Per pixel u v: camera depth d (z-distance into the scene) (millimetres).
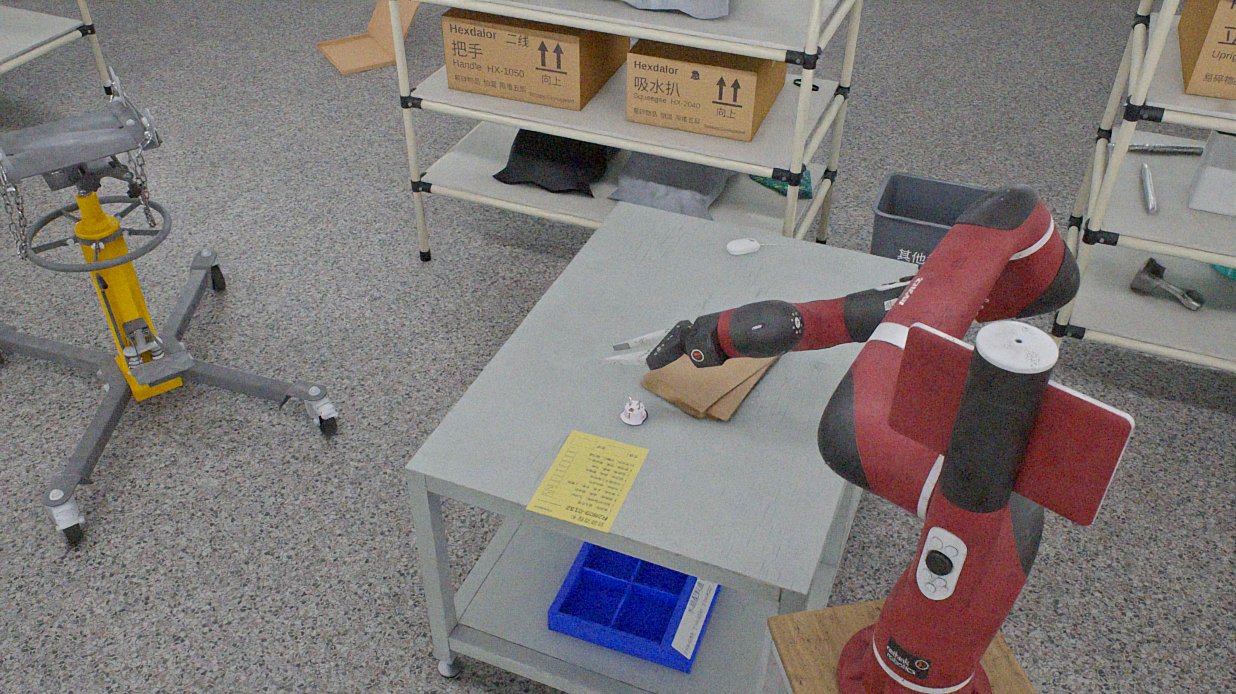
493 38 2971
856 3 3012
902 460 1337
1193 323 2704
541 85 3005
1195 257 2479
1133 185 2692
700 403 1971
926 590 1306
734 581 1691
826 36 2660
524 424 1945
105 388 2816
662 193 3100
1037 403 1125
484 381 2041
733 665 2081
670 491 1814
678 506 1786
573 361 2091
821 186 3276
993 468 1173
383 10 4835
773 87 3000
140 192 2624
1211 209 2580
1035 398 1116
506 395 2009
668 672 2068
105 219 2610
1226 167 2511
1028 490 1215
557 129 2961
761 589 1676
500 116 3016
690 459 1875
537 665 2079
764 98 2911
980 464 1175
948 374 1212
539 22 2951
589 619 2159
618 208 2554
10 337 2960
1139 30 2689
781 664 1542
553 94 3008
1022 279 1569
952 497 1224
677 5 2710
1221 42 2280
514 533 2348
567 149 3206
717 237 2454
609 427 1940
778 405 1991
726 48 2626
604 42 3071
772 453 1889
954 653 1340
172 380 2844
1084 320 2712
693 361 1791
